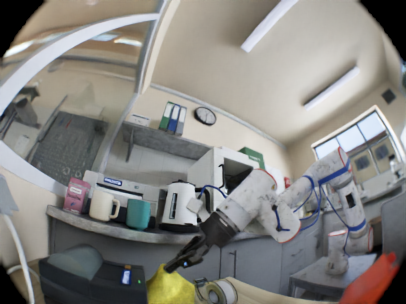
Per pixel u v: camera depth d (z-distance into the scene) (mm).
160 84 1423
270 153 2051
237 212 229
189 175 980
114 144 921
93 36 180
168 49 1004
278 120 1880
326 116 1538
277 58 979
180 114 997
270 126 2039
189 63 1176
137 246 308
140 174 945
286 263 546
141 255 300
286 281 486
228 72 1260
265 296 174
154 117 1220
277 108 1657
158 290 166
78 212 261
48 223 169
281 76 1176
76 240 214
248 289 227
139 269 177
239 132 1814
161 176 1025
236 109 1786
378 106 577
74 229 225
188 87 1482
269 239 557
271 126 2035
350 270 165
